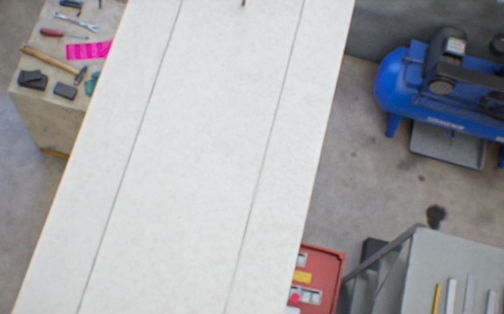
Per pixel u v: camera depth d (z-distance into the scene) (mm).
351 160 3797
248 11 627
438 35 3358
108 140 569
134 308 523
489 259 2133
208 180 566
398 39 3759
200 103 589
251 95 598
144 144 569
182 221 551
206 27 615
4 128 3581
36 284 521
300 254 2704
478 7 3353
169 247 542
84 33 2977
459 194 3819
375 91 3639
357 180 3761
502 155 3878
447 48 3242
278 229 563
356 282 2739
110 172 560
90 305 519
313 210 3666
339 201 3704
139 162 563
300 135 595
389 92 3525
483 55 3714
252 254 553
